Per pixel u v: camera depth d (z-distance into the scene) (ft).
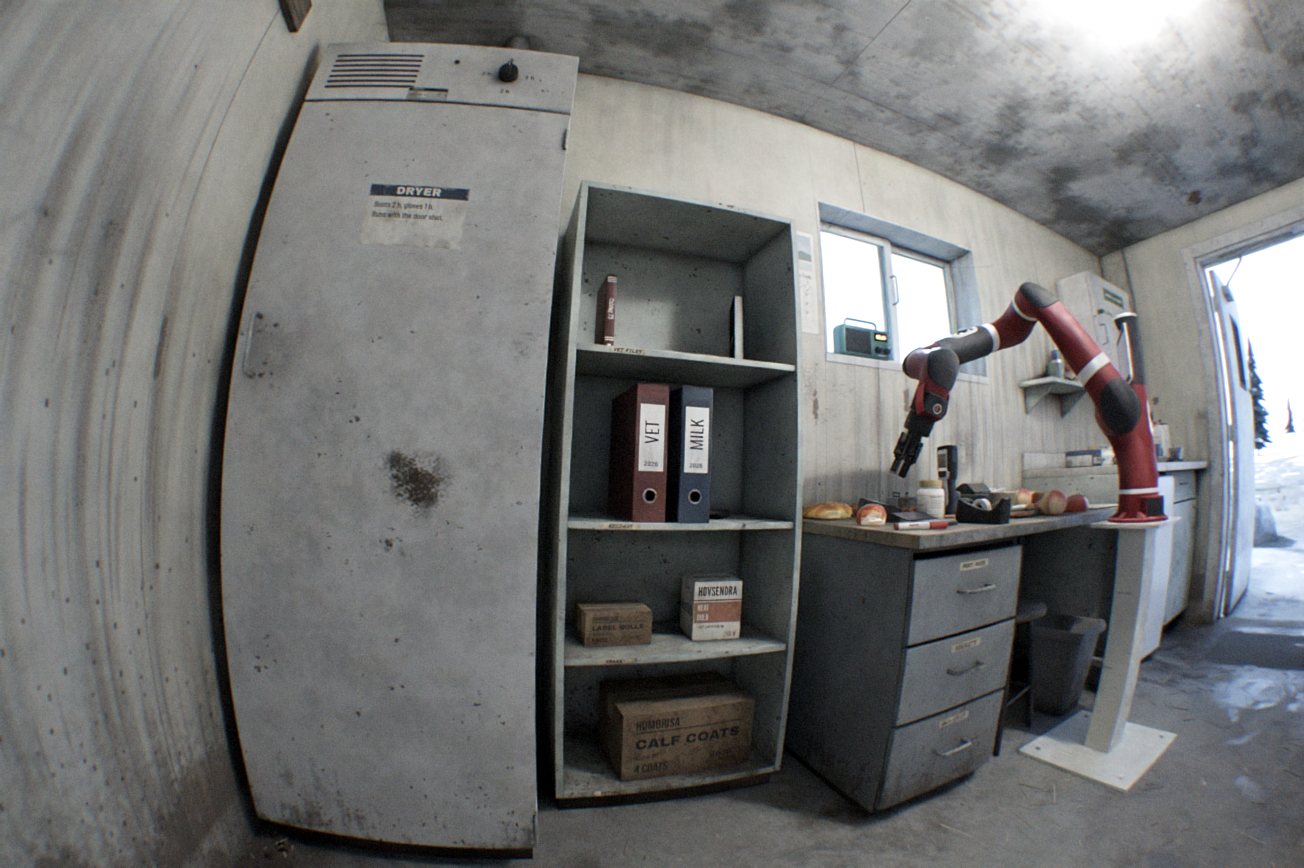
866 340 5.971
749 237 4.851
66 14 0.642
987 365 6.383
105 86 1.049
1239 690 2.520
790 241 4.498
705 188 5.566
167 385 2.009
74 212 1.110
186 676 1.953
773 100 5.687
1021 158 5.756
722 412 5.228
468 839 2.488
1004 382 6.464
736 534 5.103
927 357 3.950
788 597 4.090
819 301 5.740
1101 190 5.828
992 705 3.337
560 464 3.816
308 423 2.642
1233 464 5.124
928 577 3.266
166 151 1.638
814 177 5.997
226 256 2.483
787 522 4.150
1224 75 2.444
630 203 4.328
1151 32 2.652
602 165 5.295
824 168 6.067
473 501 2.831
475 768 2.593
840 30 4.342
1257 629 3.579
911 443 3.914
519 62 3.248
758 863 2.710
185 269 2.056
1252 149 3.137
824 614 4.209
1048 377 5.985
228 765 2.145
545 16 4.456
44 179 0.885
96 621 1.290
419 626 2.655
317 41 2.916
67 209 1.064
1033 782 2.927
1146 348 6.915
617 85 5.490
